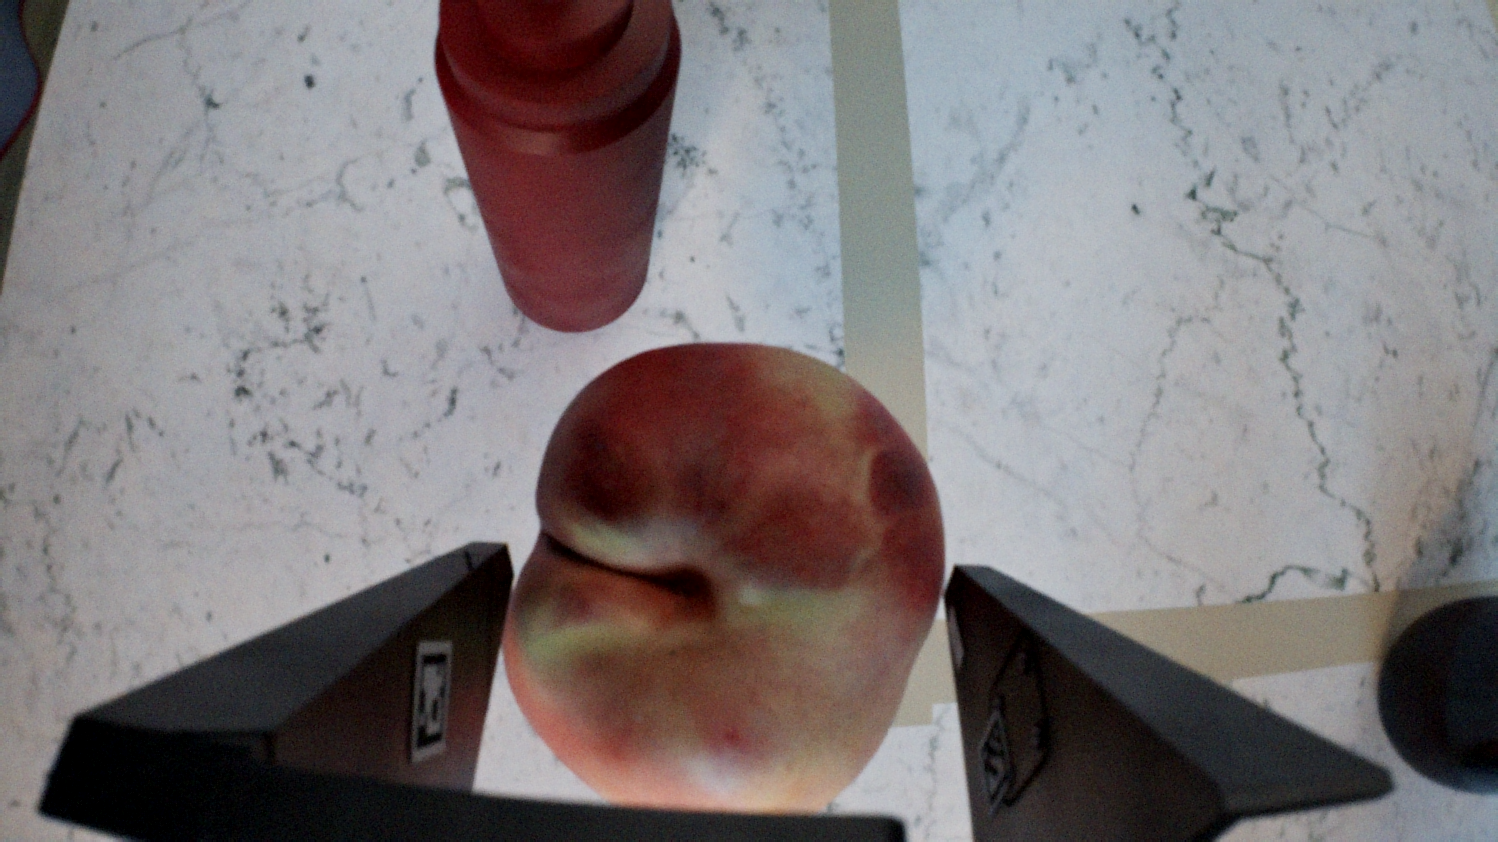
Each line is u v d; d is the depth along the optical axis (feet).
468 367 1.086
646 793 0.491
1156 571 1.149
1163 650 1.131
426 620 0.378
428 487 1.056
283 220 1.088
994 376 1.167
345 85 1.129
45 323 1.024
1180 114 1.284
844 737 0.498
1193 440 1.189
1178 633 1.137
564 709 0.507
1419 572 1.206
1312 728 1.140
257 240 1.080
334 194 1.102
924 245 1.186
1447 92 1.397
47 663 0.953
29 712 0.938
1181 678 0.318
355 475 1.047
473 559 0.481
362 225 1.100
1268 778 0.224
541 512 0.548
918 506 0.517
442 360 1.084
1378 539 1.205
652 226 0.919
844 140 1.198
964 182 1.211
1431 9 1.435
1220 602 1.153
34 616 0.961
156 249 1.061
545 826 0.199
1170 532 1.161
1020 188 1.221
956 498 1.132
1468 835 1.144
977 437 1.149
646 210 0.827
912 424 1.140
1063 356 1.184
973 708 0.468
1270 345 1.233
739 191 1.168
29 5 3.657
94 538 0.989
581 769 0.519
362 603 0.376
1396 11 1.414
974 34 1.258
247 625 0.999
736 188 1.168
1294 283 1.259
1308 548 1.186
